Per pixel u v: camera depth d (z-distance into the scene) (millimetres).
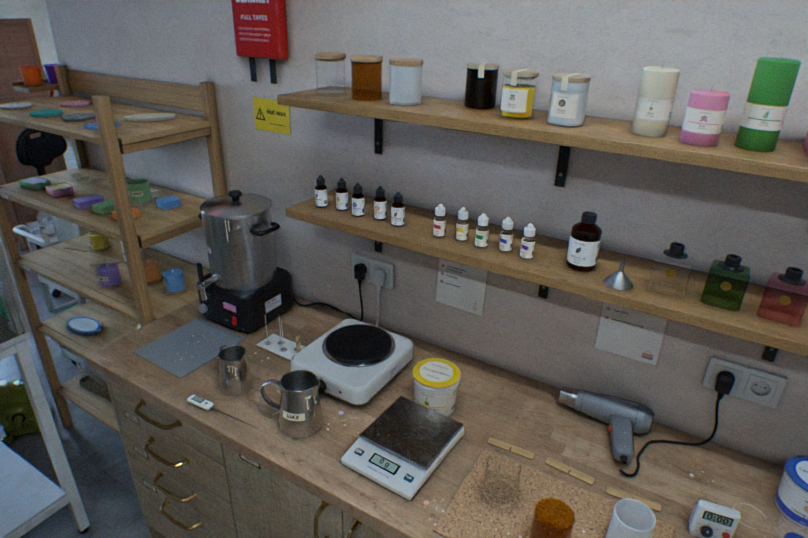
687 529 1097
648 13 1072
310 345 1535
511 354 1548
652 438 1332
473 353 1618
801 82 985
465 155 1396
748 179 1087
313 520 1322
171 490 1711
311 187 1714
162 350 1616
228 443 1320
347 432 1330
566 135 1026
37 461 2378
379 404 1426
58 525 2091
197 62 1776
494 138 1338
